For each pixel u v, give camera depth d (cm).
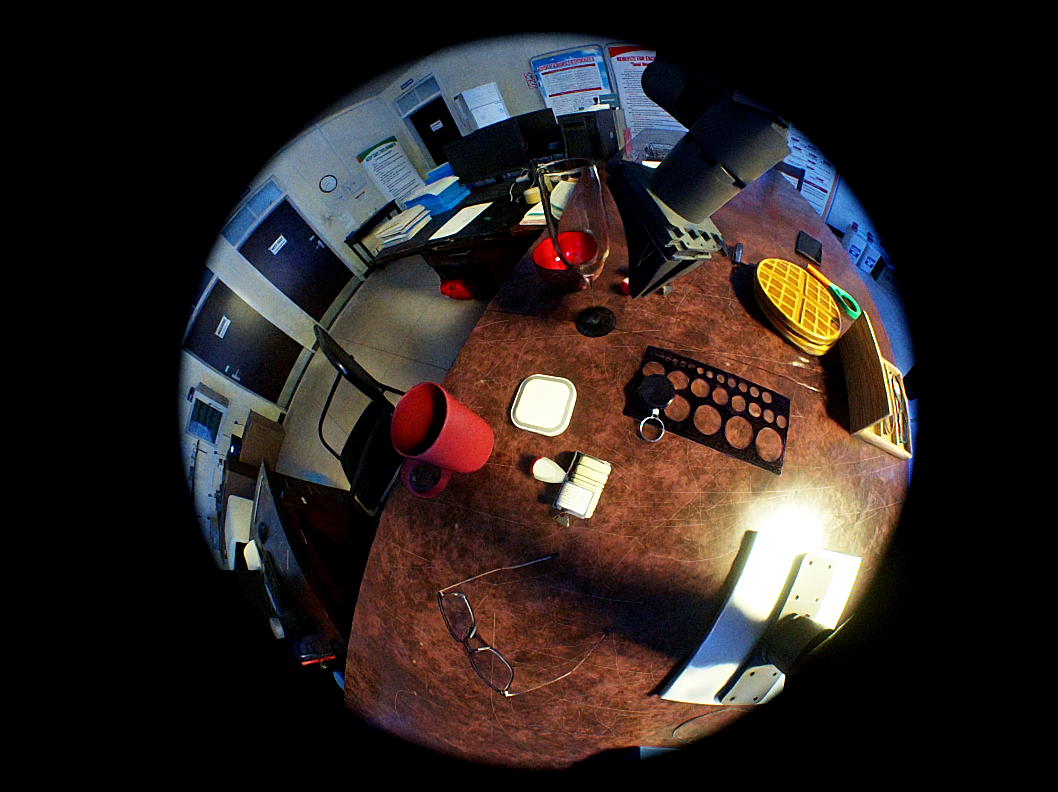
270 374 203.3
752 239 33.3
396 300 223.2
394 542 27.7
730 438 22.8
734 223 36.3
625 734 9.6
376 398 66.6
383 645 20.6
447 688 16.6
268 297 163.3
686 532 20.5
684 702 10.6
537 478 25.3
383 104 133.4
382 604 23.8
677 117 8.2
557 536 23.8
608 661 16.2
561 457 27.2
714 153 7.5
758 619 12.6
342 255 244.0
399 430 24.0
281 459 194.0
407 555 26.5
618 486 24.4
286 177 99.1
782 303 22.8
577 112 50.8
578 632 18.7
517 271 43.0
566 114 50.8
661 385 25.4
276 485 73.0
